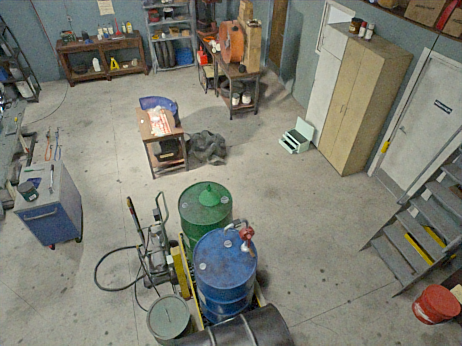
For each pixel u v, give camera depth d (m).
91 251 3.673
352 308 3.232
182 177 4.629
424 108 3.593
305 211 4.190
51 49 6.356
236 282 2.388
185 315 2.516
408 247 3.285
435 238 3.711
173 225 3.976
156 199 2.897
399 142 4.091
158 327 2.441
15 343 2.942
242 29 5.068
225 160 4.936
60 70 6.703
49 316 3.104
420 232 3.164
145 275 3.257
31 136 5.300
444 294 2.984
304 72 5.833
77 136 5.321
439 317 2.938
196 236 2.929
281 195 4.397
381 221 4.090
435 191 2.993
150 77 6.973
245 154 5.056
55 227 3.392
